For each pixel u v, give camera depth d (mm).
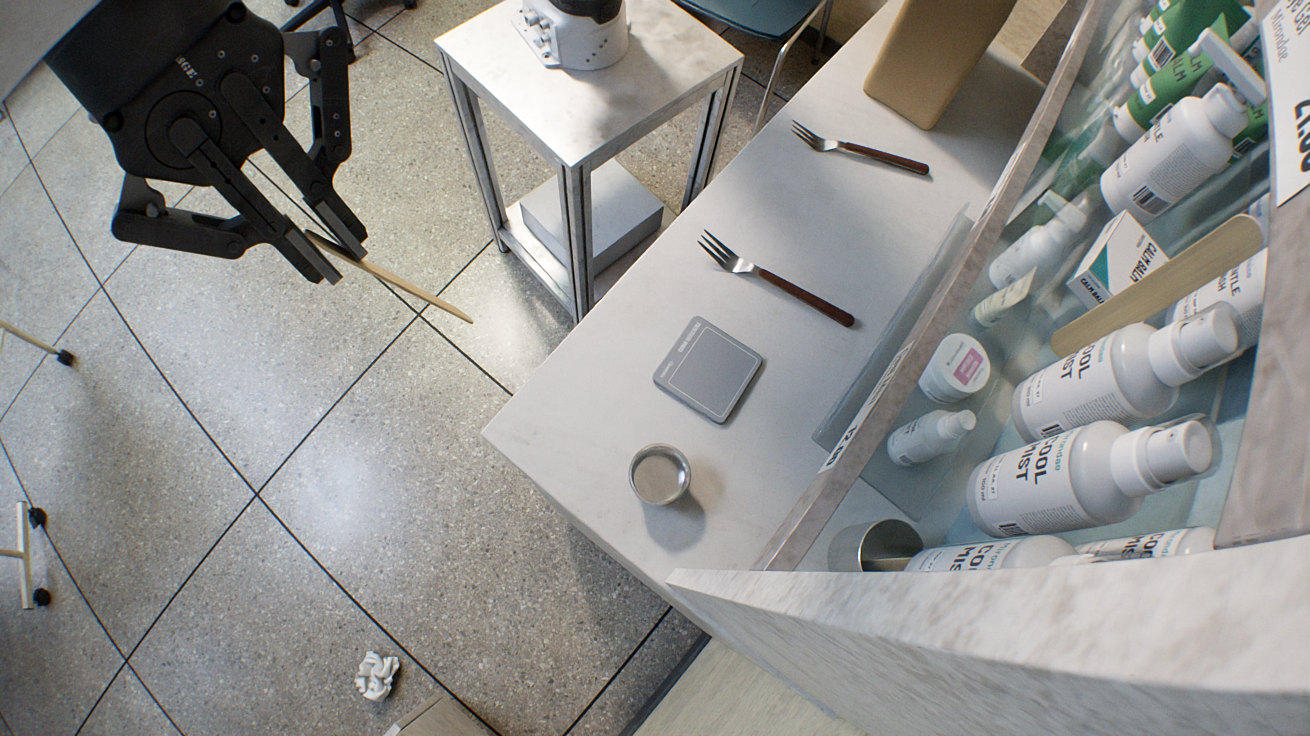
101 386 1510
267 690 1294
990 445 633
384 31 1953
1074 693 65
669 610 1411
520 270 1667
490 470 1497
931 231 716
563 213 1050
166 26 155
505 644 1370
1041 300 695
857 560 512
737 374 639
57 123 1834
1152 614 54
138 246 1659
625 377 641
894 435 603
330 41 214
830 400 642
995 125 783
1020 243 620
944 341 601
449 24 1965
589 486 605
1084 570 73
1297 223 59
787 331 665
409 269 1658
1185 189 286
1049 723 84
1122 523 341
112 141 179
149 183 1736
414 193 1735
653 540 591
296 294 1623
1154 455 169
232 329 1583
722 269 685
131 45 150
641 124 928
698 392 631
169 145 193
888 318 675
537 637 1379
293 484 1461
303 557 1405
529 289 1651
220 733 1246
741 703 850
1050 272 709
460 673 1343
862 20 1771
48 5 81
